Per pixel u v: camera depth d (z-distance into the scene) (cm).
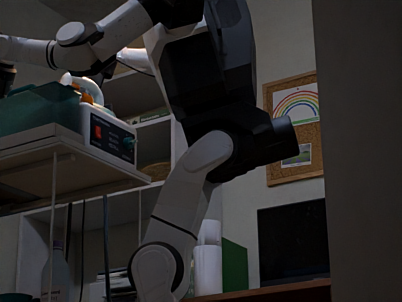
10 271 406.2
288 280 357.8
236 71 227.3
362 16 77.2
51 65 221.4
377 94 73.6
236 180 406.3
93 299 379.2
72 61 218.7
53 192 206.6
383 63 73.4
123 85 416.8
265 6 426.9
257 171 401.6
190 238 219.9
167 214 220.6
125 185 233.6
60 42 215.8
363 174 73.8
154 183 379.0
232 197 404.8
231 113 226.4
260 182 399.0
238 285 373.8
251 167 226.5
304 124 394.0
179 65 227.7
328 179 78.6
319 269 352.2
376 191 71.8
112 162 225.0
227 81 227.5
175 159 376.9
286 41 414.1
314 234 358.0
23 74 442.4
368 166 73.3
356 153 75.2
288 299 321.9
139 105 439.6
